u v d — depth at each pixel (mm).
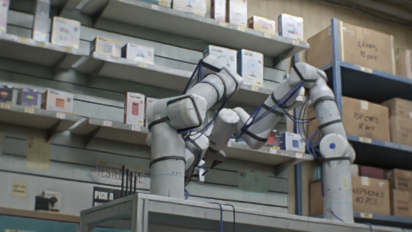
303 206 4369
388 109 4536
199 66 3086
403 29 5213
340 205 3143
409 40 5214
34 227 2976
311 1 4831
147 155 3927
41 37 3558
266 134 3530
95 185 3743
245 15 4212
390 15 5176
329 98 3383
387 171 4424
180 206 2493
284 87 3457
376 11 5119
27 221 2968
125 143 3882
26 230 2956
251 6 4568
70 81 3817
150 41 4119
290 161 4185
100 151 3812
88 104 3834
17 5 3775
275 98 3471
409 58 4626
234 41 4295
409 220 4195
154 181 2698
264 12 4607
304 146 4180
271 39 4258
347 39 4390
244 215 2635
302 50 4680
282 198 4284
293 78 3422
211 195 4056
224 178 4126
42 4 3606
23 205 3530
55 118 3505
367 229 2969
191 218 2543
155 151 2733
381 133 4340
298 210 4301
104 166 3788
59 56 3653
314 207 4270
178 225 2927
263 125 3511
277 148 4077
